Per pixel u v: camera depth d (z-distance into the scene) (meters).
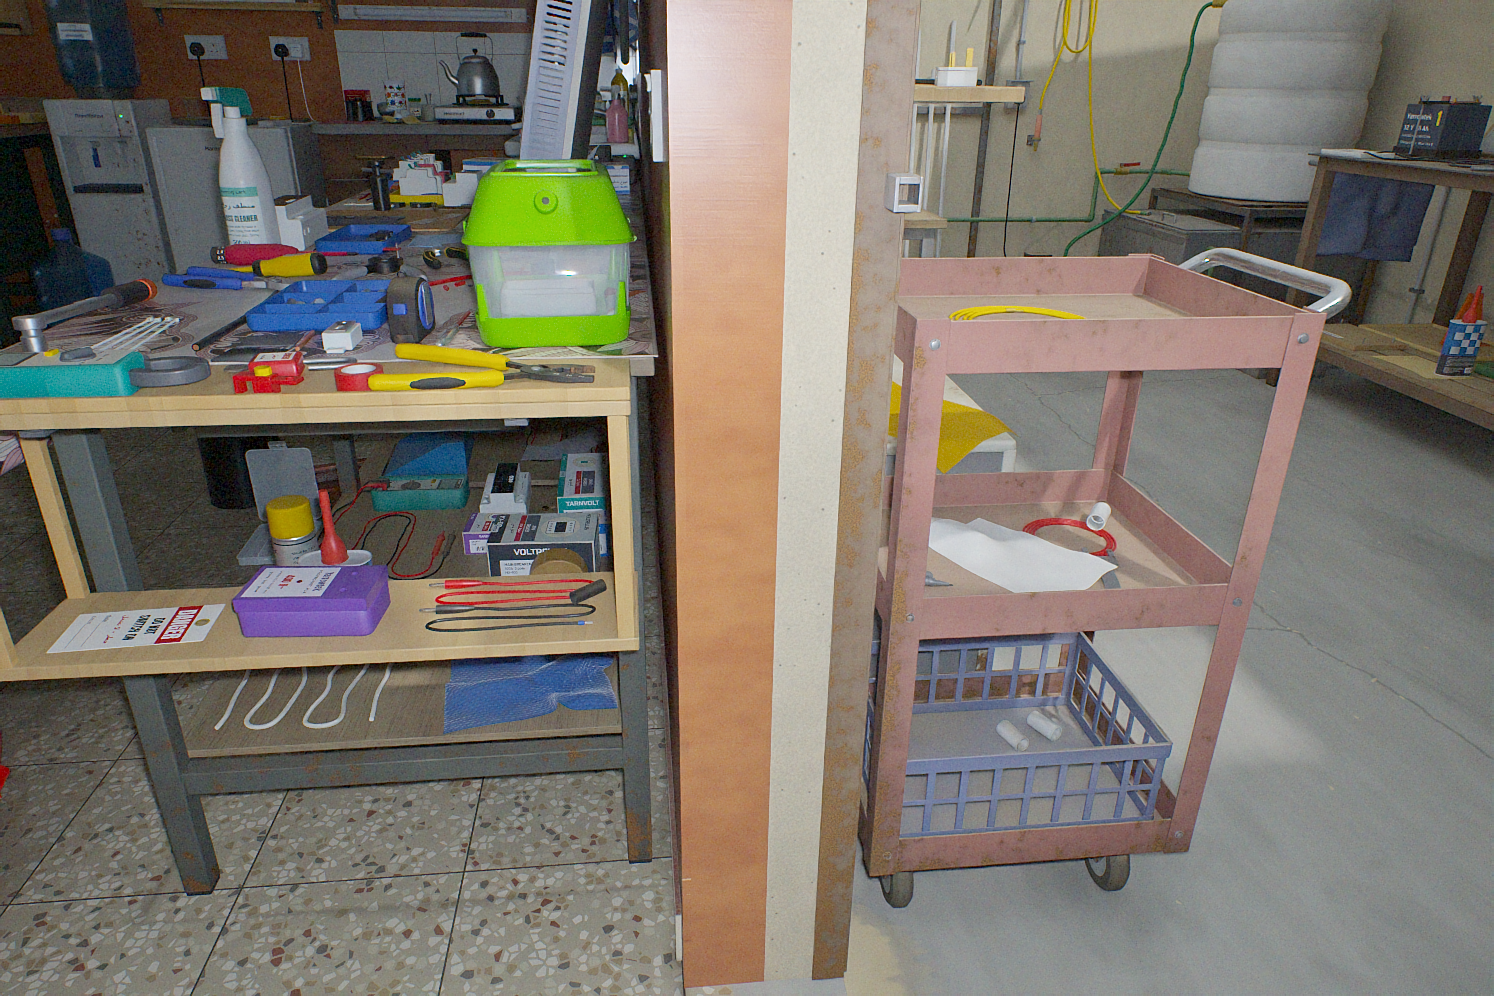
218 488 2.445
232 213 1.487
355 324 1.068
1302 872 1.374
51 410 0.839
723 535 0.944
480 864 1.369
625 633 0.994
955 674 1.464
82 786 1.507
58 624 1.008
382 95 3.948
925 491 0.987
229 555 2.230
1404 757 1.612
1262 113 3.750
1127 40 4.185
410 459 2.207
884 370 0.888
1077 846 1.215
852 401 0.897
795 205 0.825
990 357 0.939
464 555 1.778
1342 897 1.333
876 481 0.933
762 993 1.182
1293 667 1.857
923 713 1.486
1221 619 1.094
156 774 1.225
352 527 1.881
